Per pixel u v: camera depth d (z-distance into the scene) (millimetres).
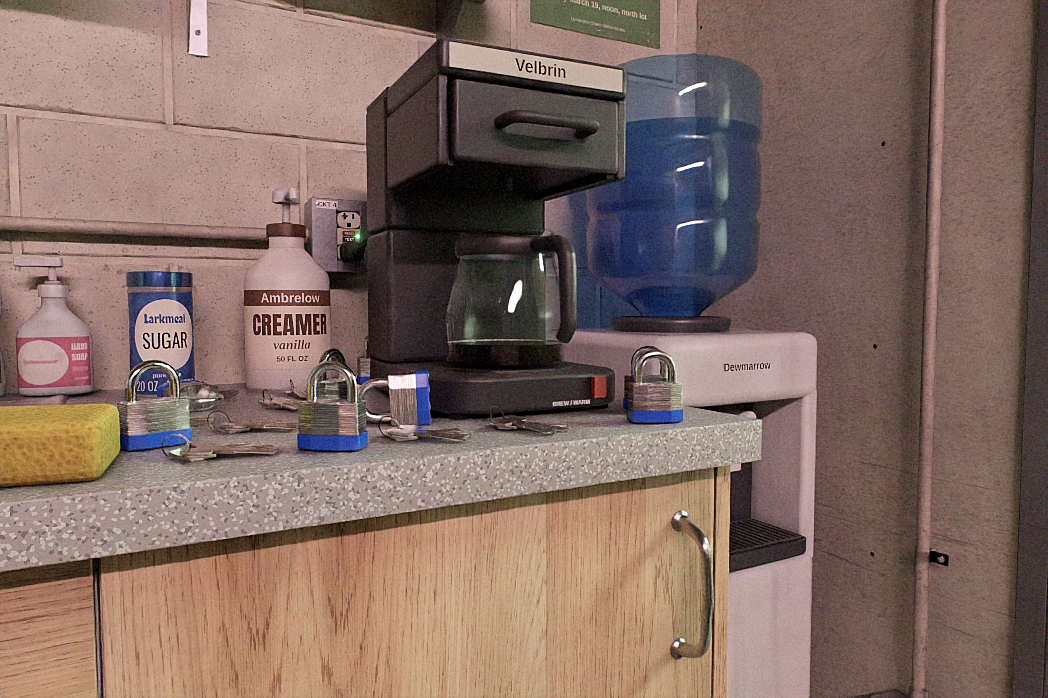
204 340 1012
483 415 732
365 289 1119
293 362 919
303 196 1071
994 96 935
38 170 909
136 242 966
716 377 985
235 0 1013
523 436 616
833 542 1170
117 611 478
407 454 543
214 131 1008
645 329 1079
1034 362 896
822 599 1192
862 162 1104
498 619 618
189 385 758
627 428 655
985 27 943
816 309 1185
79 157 930
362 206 1056
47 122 912
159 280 865
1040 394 891
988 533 958
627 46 1334
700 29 1400
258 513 480
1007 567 938
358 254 1004
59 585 461
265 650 525
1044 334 885
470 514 600
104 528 437
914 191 1033
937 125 974
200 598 502
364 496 514
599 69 741
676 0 1389
